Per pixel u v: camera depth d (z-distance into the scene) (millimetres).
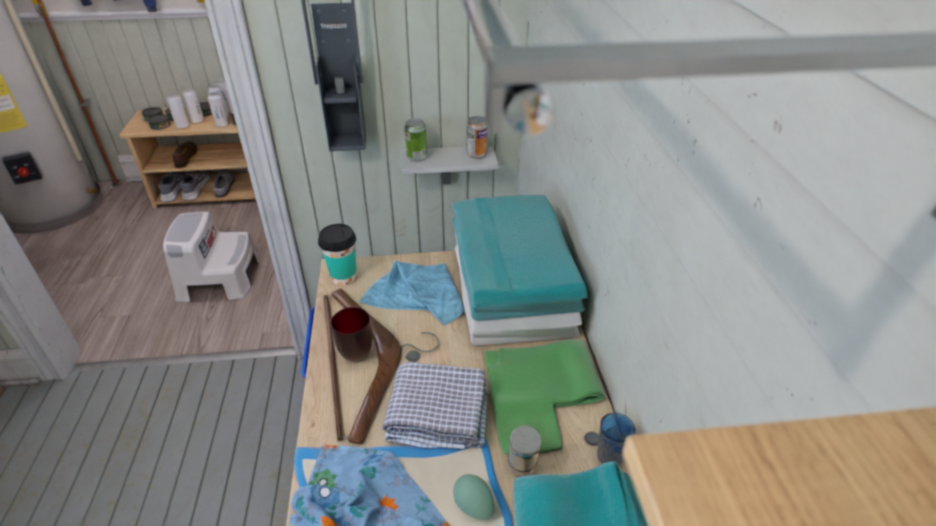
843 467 360
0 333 2194
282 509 1921
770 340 628
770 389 629
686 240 802
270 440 2126
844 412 527
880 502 342
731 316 699
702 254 762
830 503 342
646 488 351
